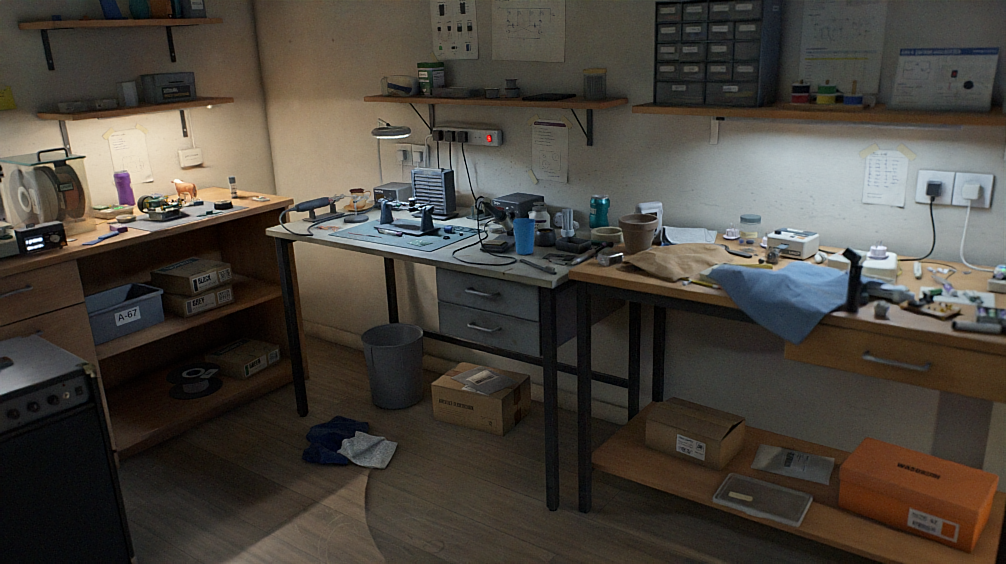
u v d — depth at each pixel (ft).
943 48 6.255
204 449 9.207
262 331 11.238
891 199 7.020
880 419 7.608
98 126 9.770
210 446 9.269
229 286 9.954
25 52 8.980
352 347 11.965
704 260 6.872
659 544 7.237
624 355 9.150
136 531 7.724
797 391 8.027
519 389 9.439
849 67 6.933
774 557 7.005
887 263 6.424
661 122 8.105
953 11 6.373
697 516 7.621
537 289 7.117
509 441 9.123
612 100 8.026
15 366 6.530
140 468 8.853
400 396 9.950
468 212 9.584
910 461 6.727
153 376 10.601
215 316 9.660
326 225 9.213
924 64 6.319
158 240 10.520
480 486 8.255
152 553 7.385
